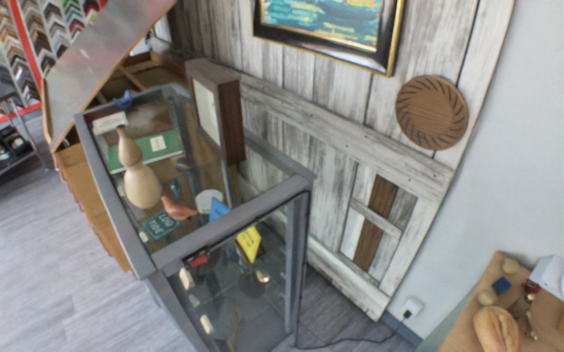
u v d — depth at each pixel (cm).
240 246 83.3
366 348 130.6
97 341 128.6
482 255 83.5
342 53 87.4
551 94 53.1
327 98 105.0
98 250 177.0
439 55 67.5
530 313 59.3
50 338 125.6
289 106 120.4
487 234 79.7
